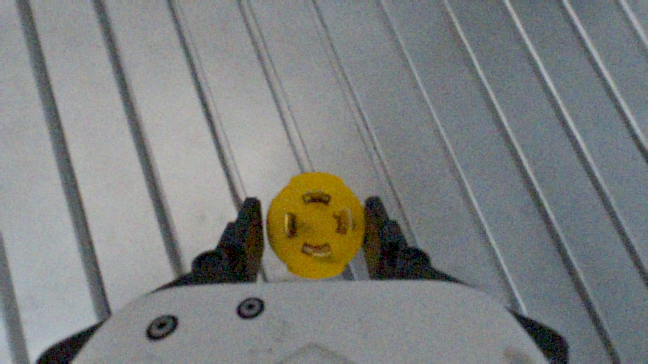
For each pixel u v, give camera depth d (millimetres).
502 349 60
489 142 242
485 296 72
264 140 229
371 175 230
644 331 224
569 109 252
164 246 210
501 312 68
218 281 94
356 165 231
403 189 230
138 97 228
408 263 103
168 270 208
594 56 265
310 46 246
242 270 114
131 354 57
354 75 244
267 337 60
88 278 204
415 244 231
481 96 250
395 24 255
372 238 128
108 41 239
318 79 241
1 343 193
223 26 243
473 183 235
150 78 231
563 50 262
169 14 242
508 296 233
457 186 246
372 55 248
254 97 235
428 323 64
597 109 254
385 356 57
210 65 237
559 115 257
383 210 132
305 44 246
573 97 255
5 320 196
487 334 63
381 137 236
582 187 241
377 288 73
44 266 203
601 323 225
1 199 208
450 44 255
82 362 56
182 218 215
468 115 245
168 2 248
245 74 237
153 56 235
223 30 243
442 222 228
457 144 240
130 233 210
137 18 239
